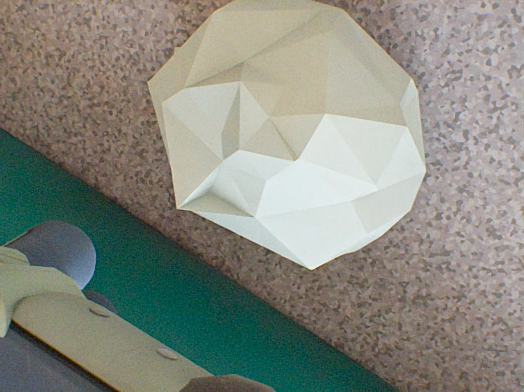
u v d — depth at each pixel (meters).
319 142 0.166
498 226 0.201
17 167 0.228
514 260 0.202
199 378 0.082
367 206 0.177
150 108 0.225
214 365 0.201
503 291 0.206
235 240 0.229
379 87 0.177
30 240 0.133
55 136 0.239
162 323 0.204
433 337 0.217
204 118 0.174
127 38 0.220
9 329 0.085
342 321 0.225
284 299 0.230
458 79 0.192
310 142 0.165
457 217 0.204
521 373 0.211
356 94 0.172
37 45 0.231
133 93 0.225
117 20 0.219
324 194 0.173
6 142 0.235
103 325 0.086
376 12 0.194
